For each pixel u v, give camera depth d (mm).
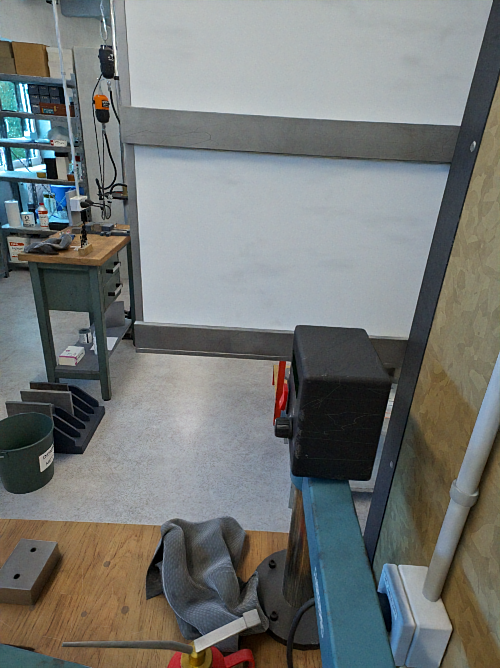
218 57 515
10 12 4945
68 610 665
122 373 2883
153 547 764
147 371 2923
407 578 522
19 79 3806
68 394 2214
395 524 665
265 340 655
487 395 393
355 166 561
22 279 4346
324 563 416
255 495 2007
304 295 636
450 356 517
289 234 599
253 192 577
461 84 522
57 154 4107
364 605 383
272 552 768
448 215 542
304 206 583
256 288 633
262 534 799
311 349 495
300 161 560
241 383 2853
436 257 568
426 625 477
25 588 655
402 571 530
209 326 654
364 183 569
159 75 524
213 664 547
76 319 3590
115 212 4263
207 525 791
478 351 457
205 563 721
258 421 2501
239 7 495
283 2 493
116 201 4219
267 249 609
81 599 680
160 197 582
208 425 2443
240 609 634
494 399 388
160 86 529
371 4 492
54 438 2145
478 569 438
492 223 447
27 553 705
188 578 678
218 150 556
